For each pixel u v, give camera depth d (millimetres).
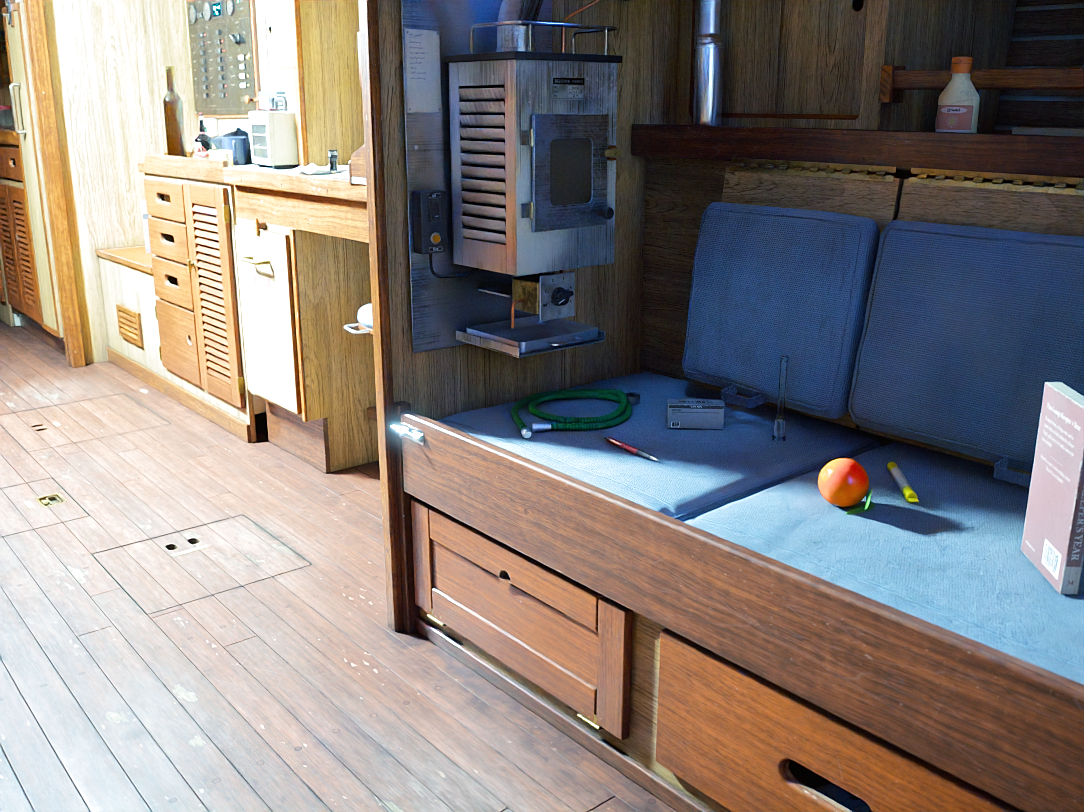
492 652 1780
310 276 2683
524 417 1866
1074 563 1167
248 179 2720
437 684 1811
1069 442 1164
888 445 1727
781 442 1724
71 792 1510
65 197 3845
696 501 1495
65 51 3759
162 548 2365
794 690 1237
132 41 3907
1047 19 2004
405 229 1813
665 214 2142
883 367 1599
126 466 2904
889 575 1237
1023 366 1431
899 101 1805
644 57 2095
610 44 2028
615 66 1763
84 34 3789
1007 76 1626
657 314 2214
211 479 2805
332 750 1621
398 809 1484
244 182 2743
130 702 1747
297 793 1517
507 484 1631
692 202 2078
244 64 3667
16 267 4419
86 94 3841
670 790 1481
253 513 2571
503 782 1545
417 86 1746
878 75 1800
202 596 2134
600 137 1763
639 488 1526
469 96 1738
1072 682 974
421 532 1895
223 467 2898
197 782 1539
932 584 1212
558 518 1543
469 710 1732
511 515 1638
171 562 2293
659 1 2088
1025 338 1426
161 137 4062
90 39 3807
